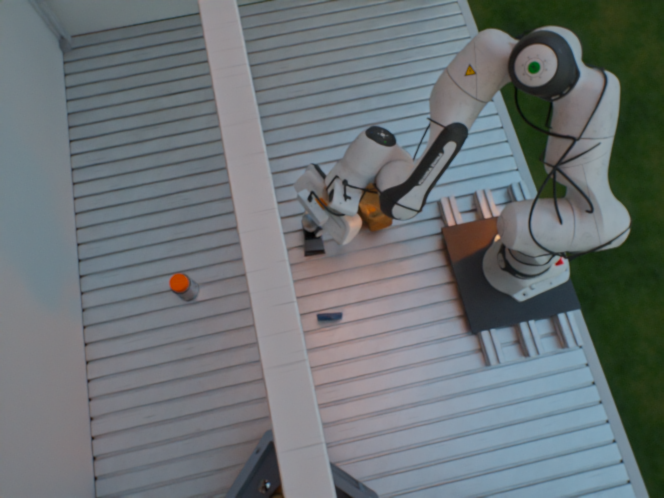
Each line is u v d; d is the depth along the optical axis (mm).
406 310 1396
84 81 1606
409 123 1552
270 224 426
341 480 1090
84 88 1598
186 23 1668
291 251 1435
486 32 960
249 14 1677
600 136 914
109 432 1298
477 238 1394
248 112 457
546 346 1352
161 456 1280
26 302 1131
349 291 1400
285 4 1687
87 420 1293
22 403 1039
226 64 472
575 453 1274
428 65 1613
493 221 1408
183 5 1638
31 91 1367
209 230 1456
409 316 1379
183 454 1281
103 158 1526
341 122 1555
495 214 1420
